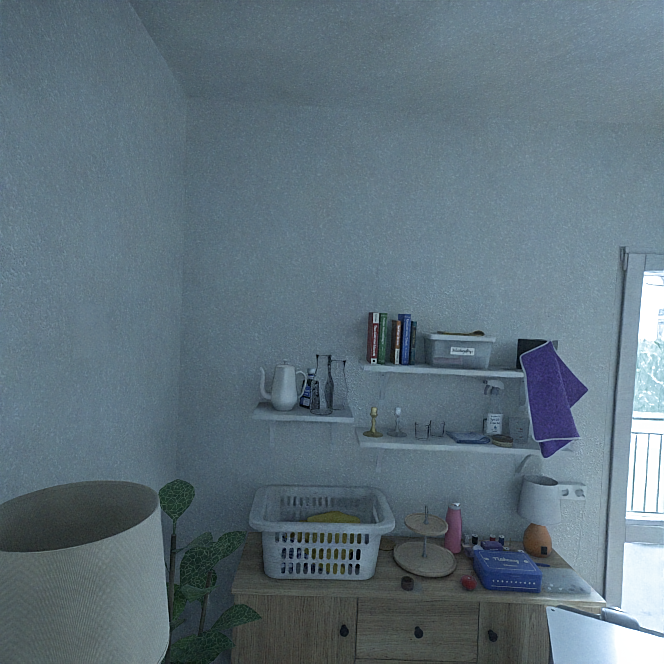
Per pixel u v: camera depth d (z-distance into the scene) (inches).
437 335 73.50
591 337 83.02
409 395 82.39
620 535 84.11
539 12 53.59
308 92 74.53
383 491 83.06
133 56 56.78
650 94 71.43
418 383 82.34
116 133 52.79
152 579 31.42
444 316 81.93
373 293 81.29
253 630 66.12
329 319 81.24
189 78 72.23
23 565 26.52
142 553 30.52
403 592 66.27
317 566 67.85
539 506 76.80
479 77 67.79
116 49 52.26
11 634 26.24
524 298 82.26
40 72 38.83
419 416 82.64
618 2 51.78
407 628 66.89
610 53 61.13
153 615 31.38
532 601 66.84
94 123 47.79
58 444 43.68
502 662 67.61
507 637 67.46
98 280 49.79
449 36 58.45
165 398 73.89
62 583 26.95
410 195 80.69
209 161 79.23
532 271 82.08
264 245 80.23
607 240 82.27
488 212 81.31
